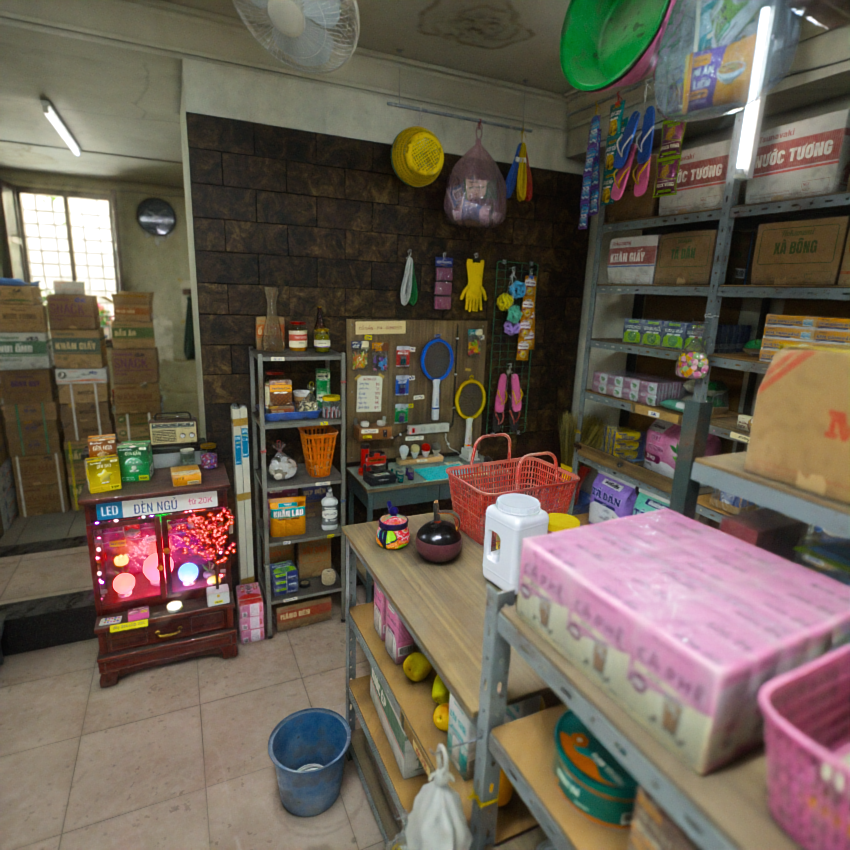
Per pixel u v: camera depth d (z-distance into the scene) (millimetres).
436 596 1534
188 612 2580
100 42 2288
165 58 2416
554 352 3661
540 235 3408
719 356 2363
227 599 2650
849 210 2193
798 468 983
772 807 624
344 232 2893
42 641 2721
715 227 2733
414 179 2738
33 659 2652
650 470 2732
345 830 1875
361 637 1878
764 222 2507
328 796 1923
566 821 897
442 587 1582
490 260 3299
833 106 2228
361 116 2794
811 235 2008
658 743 723
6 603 2757
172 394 6106
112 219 5455
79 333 4080
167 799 1962
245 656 2733
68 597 2829
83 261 6873
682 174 2501
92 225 6828
